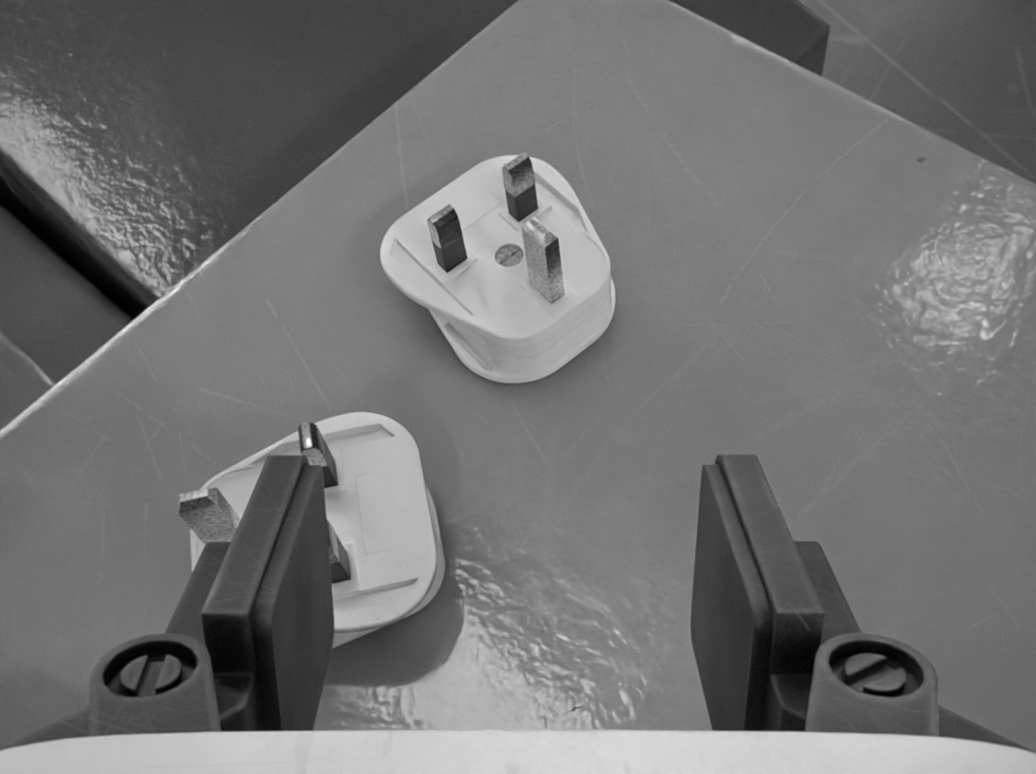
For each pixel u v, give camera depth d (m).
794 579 0.128
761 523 0.139
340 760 0.085
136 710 0.112
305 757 0.085
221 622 0.123
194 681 0.116
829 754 0.085
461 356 0.281
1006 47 1.394
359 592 0.236
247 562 0.132
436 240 0.266
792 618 0.123
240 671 0.126
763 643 0.125
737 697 0.134
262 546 0.135
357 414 0.257
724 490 0.149
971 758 0.085
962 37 1.411
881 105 1.368
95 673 0.117
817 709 0.112
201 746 0.086
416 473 0.248
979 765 0.085
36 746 0.087
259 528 0.139
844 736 0.087
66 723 0.119
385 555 0.239
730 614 0.138
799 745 0.086
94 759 0.085
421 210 0.286
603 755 0.085
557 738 0.087
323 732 0.088
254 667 0.126
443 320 0.288
